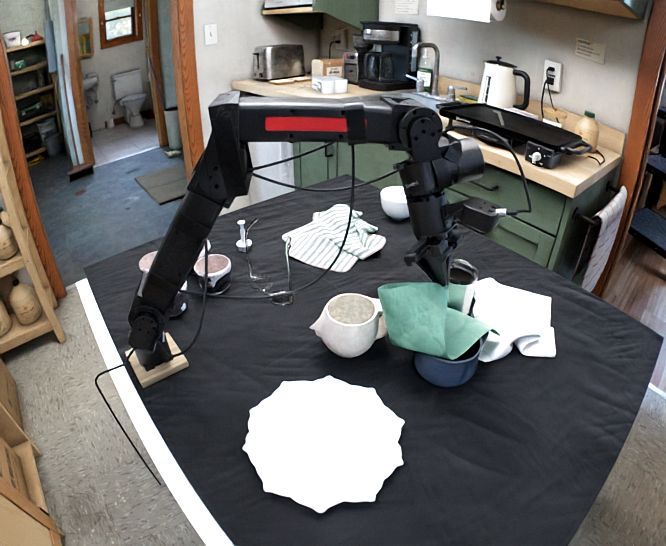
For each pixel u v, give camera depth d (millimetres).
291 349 704
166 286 556
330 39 2214
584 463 474
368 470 501
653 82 965
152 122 5163
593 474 453
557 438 522
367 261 930
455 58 1643
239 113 448
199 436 550
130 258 945
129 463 1199
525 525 411
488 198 1148
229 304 804
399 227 1062
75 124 3343
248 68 2105
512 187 1067
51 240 2490
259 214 1126
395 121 488
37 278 1468
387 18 1832
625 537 872
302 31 2188
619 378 602
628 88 1066
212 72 1986
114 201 2977
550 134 1066
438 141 533
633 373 606
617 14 940
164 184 3184
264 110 452
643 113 1045
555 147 935
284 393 606
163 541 970
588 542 885
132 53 4903
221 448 535
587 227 1178
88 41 4259
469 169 533
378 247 939
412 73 1786
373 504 465
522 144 1079
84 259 2277
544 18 1212
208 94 2036
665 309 1813
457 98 1697
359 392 609
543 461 492
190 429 559
